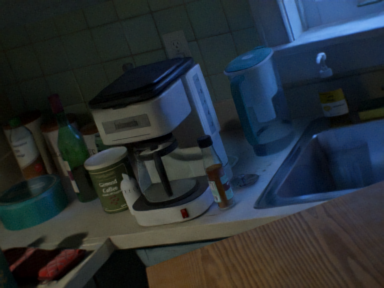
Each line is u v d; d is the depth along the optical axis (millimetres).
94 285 2082
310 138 2293
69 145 2420
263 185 2104
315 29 2457
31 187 2432
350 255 1479
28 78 2800
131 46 2611
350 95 2395
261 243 1632
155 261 2125
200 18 2490
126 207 2244
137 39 2594
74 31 2665
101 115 2005
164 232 2053
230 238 1696
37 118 2720
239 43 2476
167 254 2102
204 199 2057
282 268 1514
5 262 1972
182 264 1658
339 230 1578
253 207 1999
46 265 2004
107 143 2032
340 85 2394
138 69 2147
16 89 2835
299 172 2177
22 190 2434
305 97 2447
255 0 2395
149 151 2192
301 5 2460
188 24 2512
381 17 2339
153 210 2061
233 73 2194
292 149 2256
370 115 2276
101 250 2078
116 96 1992
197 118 2102
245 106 2173
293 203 1941
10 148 2836
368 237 1518
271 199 2003
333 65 2385
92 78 2708
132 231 2102
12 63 2800
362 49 2337
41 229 2321
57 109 2340
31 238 2282
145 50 2599
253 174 2171
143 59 2614
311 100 2444
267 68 2245
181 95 2036
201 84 2133
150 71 2082
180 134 2138
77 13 2636
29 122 2700
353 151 2308
